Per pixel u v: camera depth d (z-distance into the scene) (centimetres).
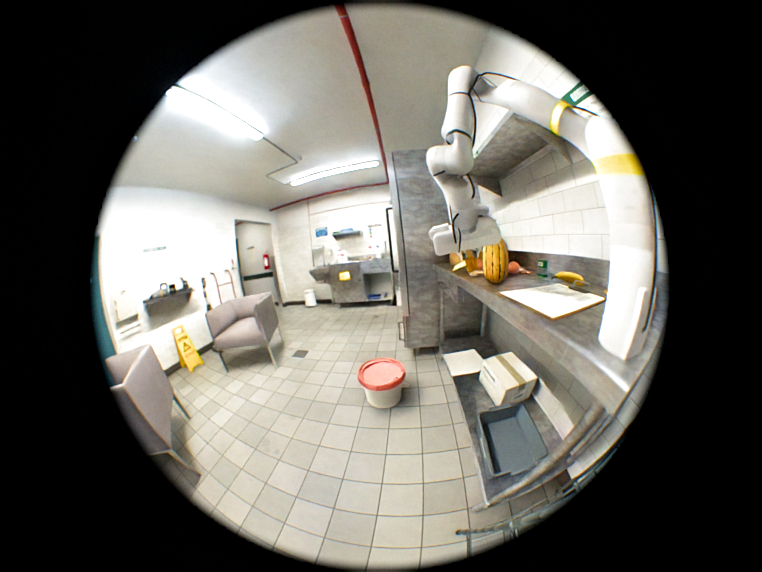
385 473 55.4
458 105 22.6
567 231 45.7
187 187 121.2
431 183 133.2
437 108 107.4
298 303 420.7
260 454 56.5
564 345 16.1
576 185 31.8
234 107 54.8
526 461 28.2
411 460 62.3
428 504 32.8
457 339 149.0
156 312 94.6
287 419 92.2
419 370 146.2
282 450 64.7
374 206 355.4
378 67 57.1
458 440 69.1
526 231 78.6
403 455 66.5
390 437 80.7
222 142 89.1
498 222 110.3
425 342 162.4
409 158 130.1
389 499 38.8
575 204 36.3
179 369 112.2
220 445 49.4
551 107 7.8
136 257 61.3
